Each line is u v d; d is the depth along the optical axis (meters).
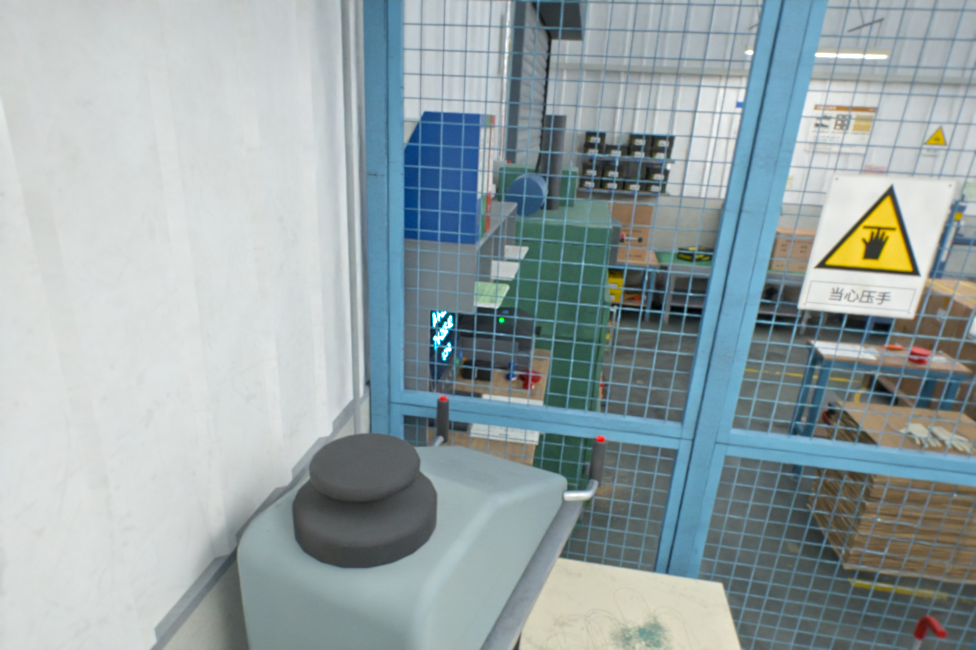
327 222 1.260
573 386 2.626
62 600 0.665
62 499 0.650
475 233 1.526
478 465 1.179
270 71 0.976
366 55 1.296
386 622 0.718
